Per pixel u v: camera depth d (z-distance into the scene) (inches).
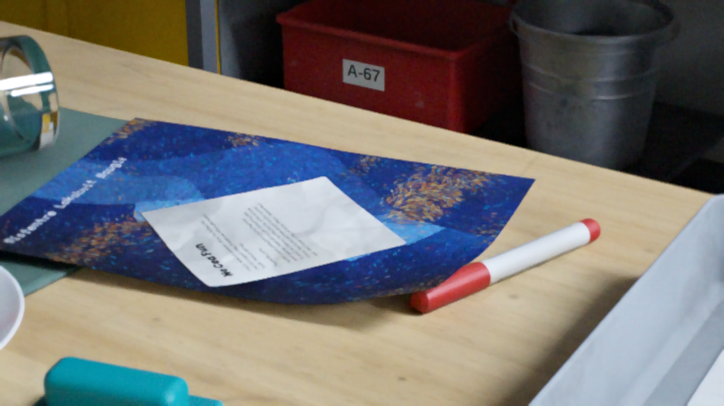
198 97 41.38
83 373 25.31
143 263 31.92
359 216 34.18
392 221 34.00
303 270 31.78
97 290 31.03
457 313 30.14
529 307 30.37
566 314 30.10
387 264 31.89
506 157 37.49
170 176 36.06
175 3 113.01
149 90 41.89
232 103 40.96
